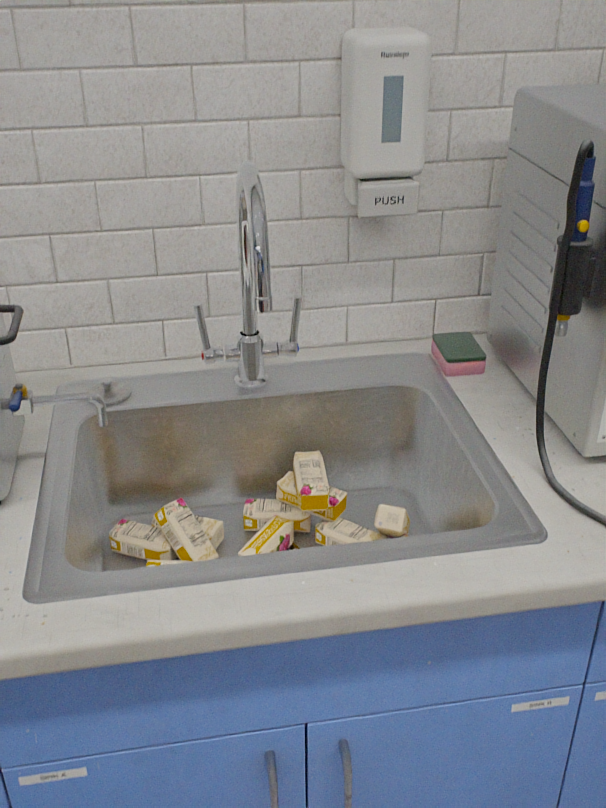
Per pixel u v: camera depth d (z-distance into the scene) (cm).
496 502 104.6
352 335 142.9
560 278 100.9
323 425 132.2
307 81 121.3
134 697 93.6
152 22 114.2
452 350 133.7
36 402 104.5
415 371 134.1
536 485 107.7
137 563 124.3
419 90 115.2
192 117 121.1
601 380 104.1
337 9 117.2
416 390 130.4
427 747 106.3
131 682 92.4
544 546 97.4
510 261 127.1
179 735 97.8
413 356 138.6
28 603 90.4
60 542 98.7
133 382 132.0
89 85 116.8
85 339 135.4
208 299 135.5
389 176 121.0
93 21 113.0
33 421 122.6
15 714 91.9
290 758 103.1
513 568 94.3
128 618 88.3
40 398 104.6
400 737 104.5
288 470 134.8
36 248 126.8
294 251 133.7
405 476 137.4
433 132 127.9
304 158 126.6
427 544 97.6
